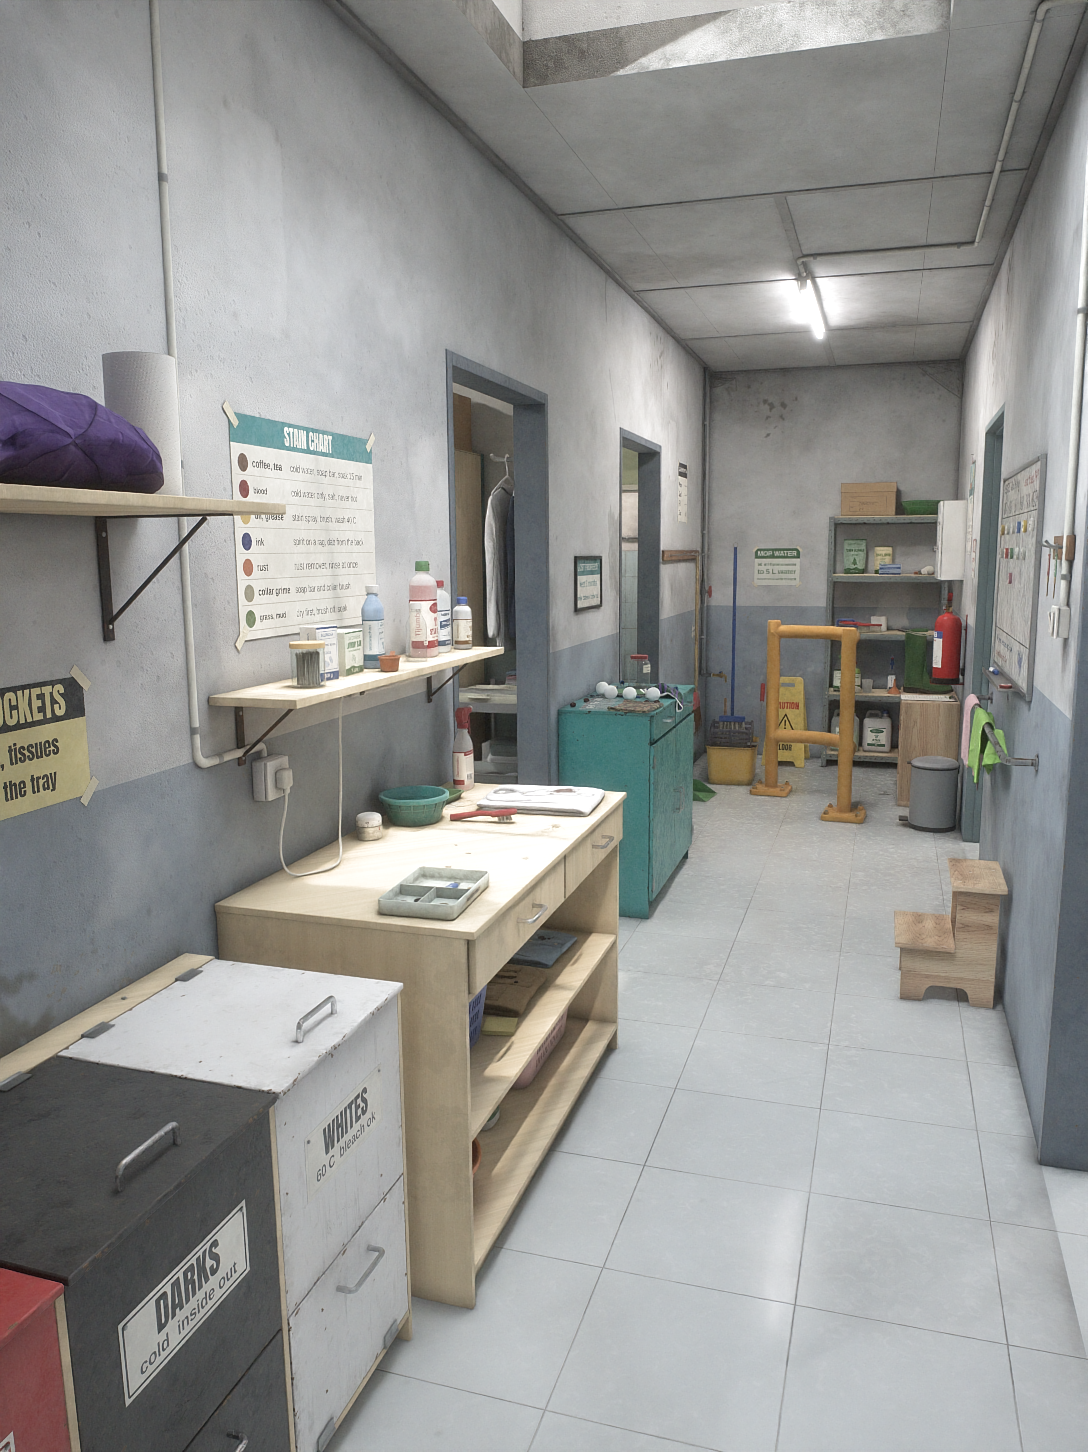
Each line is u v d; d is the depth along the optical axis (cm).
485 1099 221.8
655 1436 180.2
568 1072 291.1
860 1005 352.6
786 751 743.4
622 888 438.5
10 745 162.0
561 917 321.4
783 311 561.1
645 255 453.2
